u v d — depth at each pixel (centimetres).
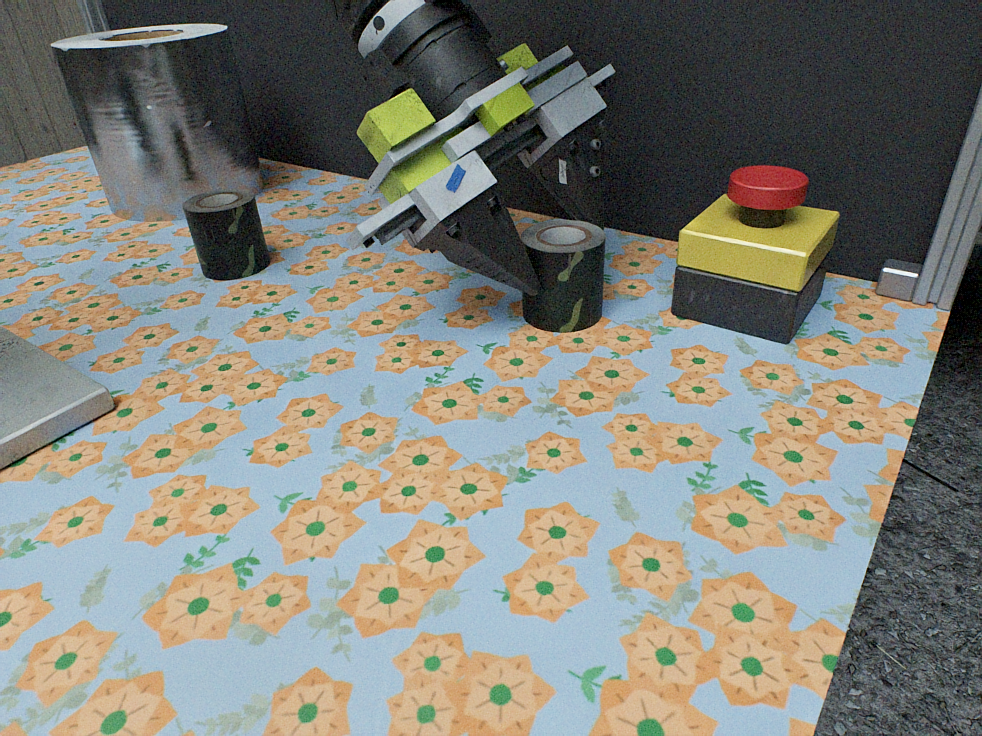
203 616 24.0
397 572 25.2
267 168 70.4
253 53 66.7
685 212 47.8
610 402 33.4
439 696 21.1
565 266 36.9
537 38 48.2
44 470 31.2
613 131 48.1
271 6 62.2
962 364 176.4
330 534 27.0
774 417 31.7
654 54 44.0
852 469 28.5
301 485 29.5
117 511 28.7
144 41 52.9
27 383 34.9
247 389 36.0
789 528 26.0
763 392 33.4
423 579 24.9
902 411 31.6
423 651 22.4
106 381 37.4
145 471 30.8
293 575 25.3
